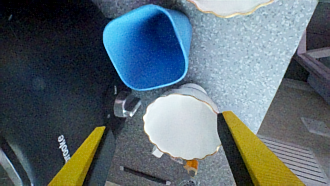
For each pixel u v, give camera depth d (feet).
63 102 0.491
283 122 2.354
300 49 2.913
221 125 0.209
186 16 0.696
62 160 0.503
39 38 0.463
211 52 0.759
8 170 0.366
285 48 0.682
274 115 2.471
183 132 0.831
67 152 0.516
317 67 2.404
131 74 0.564
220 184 1.092
